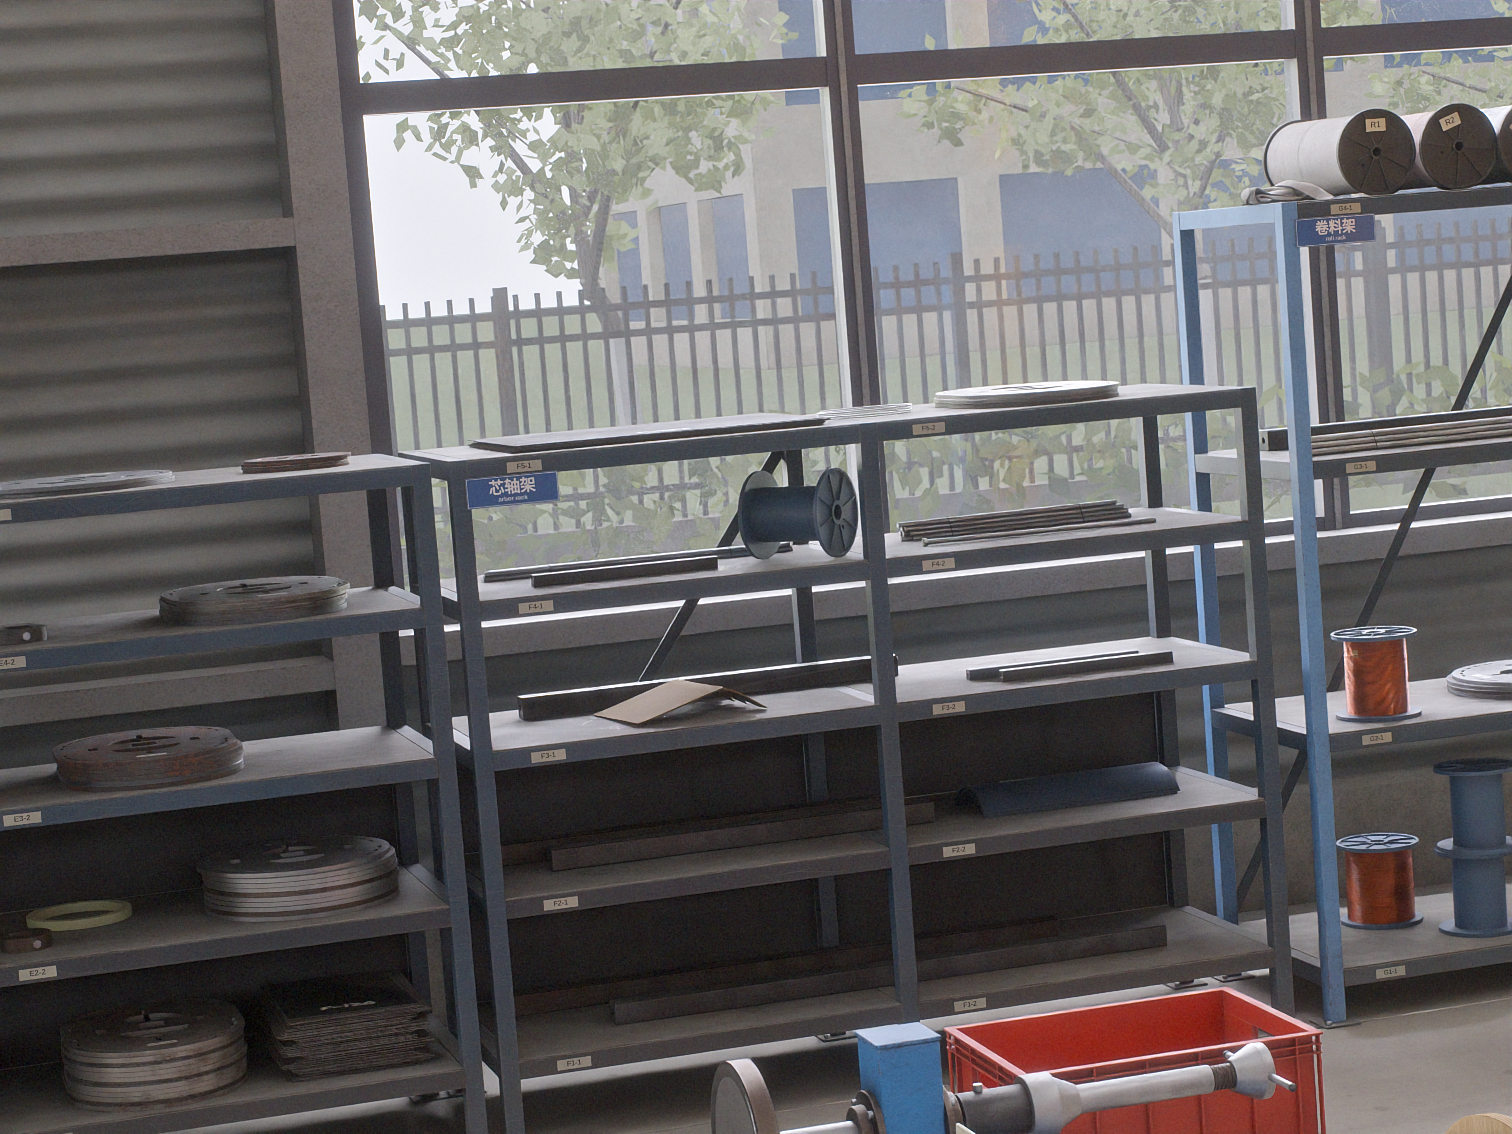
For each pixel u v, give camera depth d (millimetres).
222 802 6585
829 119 8337
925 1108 4309
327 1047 6779
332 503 7861
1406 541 8725
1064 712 7759
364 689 7916
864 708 6979
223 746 6686
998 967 7299
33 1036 7095
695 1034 6920
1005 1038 5156
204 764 6621
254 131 7923
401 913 6713
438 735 6706
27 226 7797
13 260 7603
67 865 7091
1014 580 8400
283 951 7244
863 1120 4303
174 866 7159
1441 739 8992
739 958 7561
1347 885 7811
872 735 7620
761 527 7101
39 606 7871
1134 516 7541
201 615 6631
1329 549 8659
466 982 6760
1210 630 7817
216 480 6625
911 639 8536
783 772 7561
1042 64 8489
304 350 7836
